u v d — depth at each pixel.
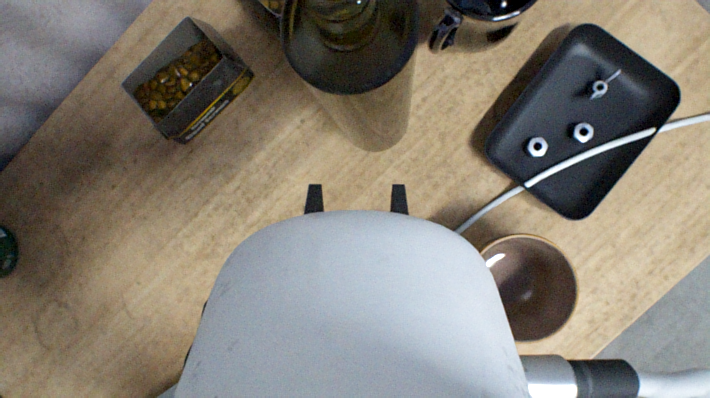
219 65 0.328
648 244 0.343
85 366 0.403
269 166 0.378
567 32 0.348
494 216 0.357
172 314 0.392
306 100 0.374
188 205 0.388
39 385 0.409
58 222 0.403
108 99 0.395
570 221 0.350
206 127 0.383
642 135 0.327
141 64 0.337
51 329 0.406
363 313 0.064
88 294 0.401
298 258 0.075
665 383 0.078
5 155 0.414
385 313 0.064
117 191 0.396
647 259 0.344
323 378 0.055
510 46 0.353
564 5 0.348
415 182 0.364
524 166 0.351
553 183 0.348
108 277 0.398
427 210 0.363
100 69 0.396
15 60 0.351
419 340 0.062
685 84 0.338
